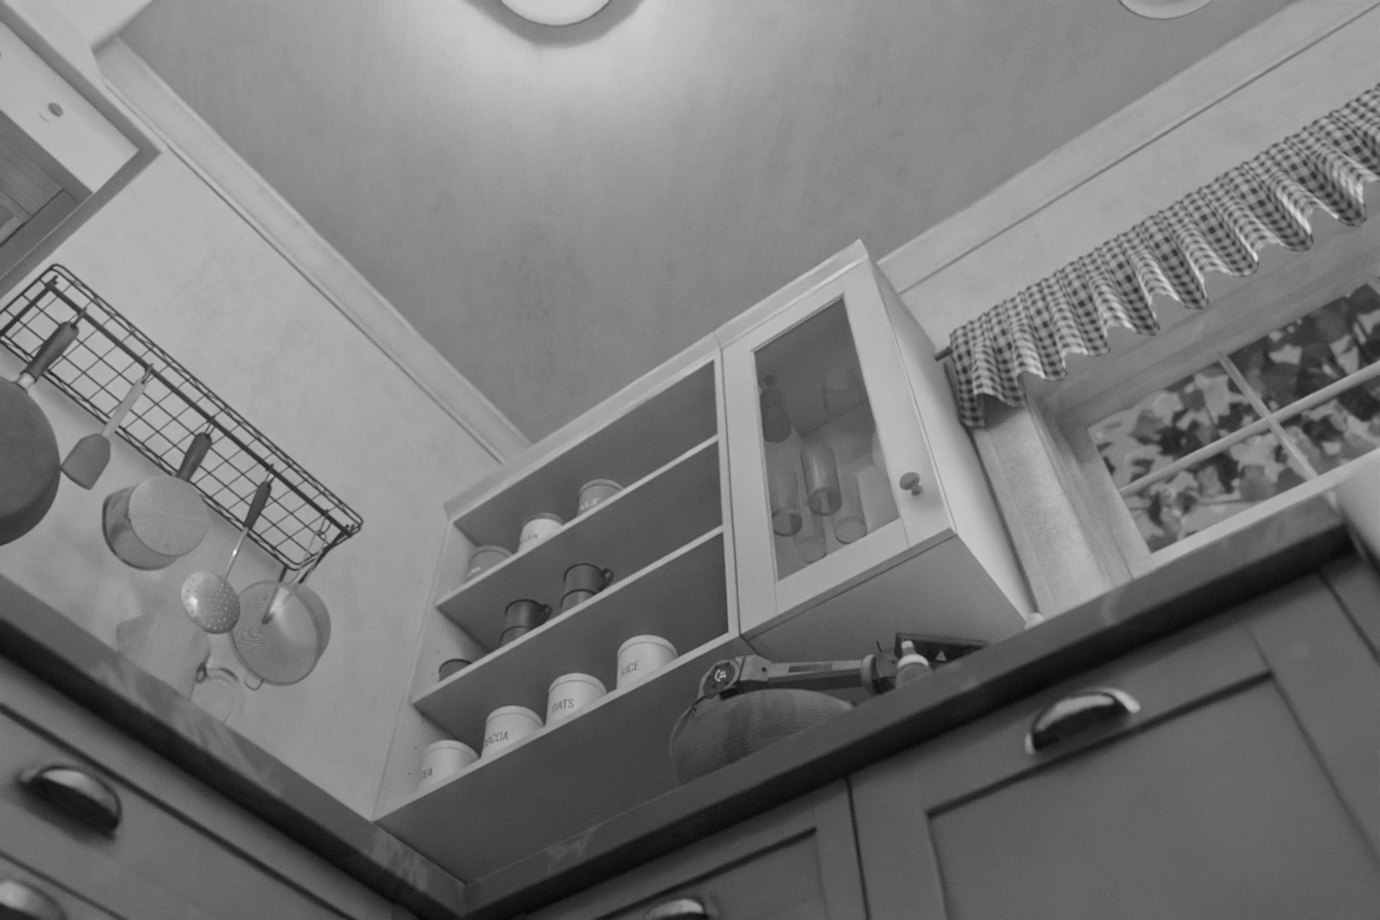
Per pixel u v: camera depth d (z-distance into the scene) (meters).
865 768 1.070
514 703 2.269
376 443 2.663
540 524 2.512
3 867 0.900
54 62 1.589
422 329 2.948
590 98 2.578
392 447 2.710
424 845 2.086
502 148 2.651
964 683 1.019
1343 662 0.851
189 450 1.826
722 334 2.453
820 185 2.699
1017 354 2.147
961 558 1.649
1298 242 1.977
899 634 1.463
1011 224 2.659
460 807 2.017
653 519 2.343
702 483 2.284
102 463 1.658
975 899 0.917
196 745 1.068
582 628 2.140
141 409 2.094
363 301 2.856
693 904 1.066
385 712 2.229
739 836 1.112
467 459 2.969
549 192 2.716
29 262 1.777
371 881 1.199
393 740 2.193
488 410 3.073
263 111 2.603
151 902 0.988
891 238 2.781
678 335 2.952
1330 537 0.899
